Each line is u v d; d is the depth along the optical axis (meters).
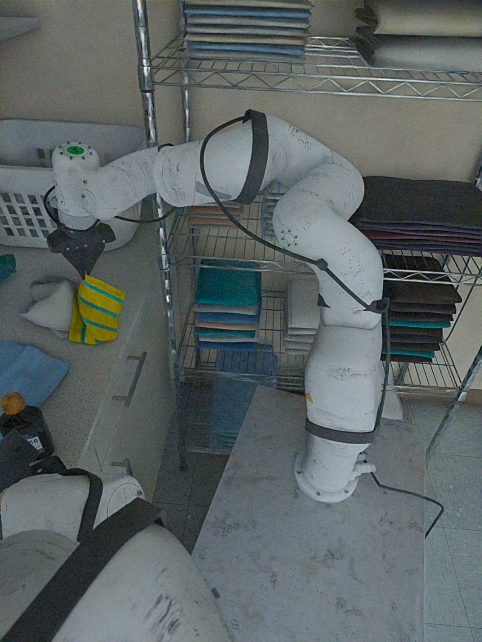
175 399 1.457
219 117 1.309
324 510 0.842
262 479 0.887
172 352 1.317
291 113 1.288
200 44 0.888
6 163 1.349
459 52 0.828
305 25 0.844
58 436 0.787
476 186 1.259
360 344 0.580
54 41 1.214
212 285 1.345
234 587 0.738
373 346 0.594
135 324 1.034
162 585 0.200
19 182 1.089
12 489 0.427
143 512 0.239
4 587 0.217
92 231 0.829
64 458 0.755
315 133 1.318
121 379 1.074
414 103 1.247
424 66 0.843
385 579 0.754
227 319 1.338
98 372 0.904
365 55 0.928
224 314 1.347
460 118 1.263
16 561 0.259
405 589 0.744
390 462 0.924
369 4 0.878
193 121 1.322
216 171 0.563
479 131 1.281
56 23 1.187
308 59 1.197
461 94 1.223
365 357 0.570
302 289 1.440
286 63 0.909
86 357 0.935
